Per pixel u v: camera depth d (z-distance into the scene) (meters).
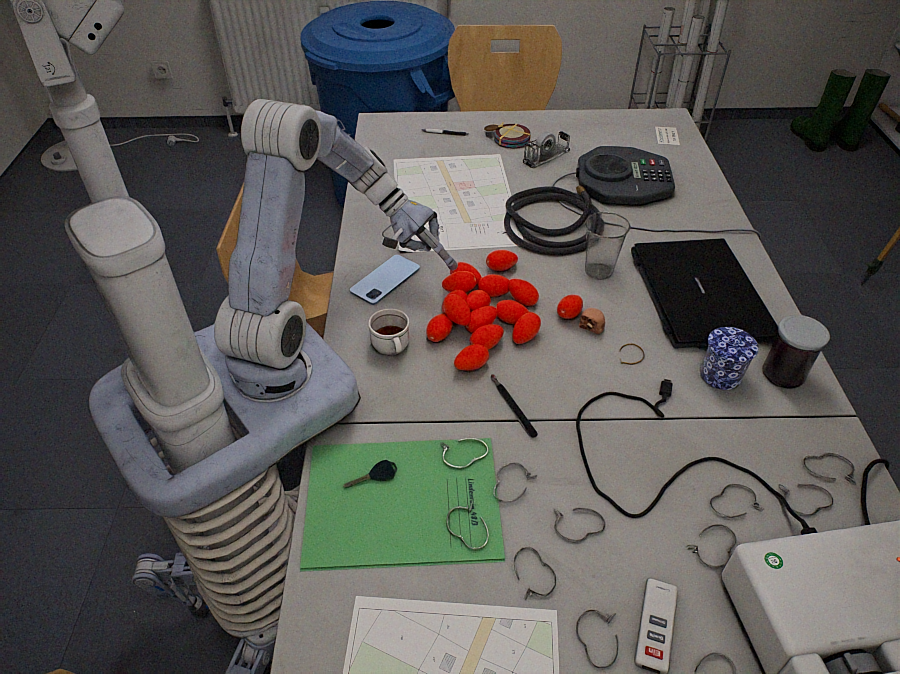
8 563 1.883
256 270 1.075
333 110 2.673
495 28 2.408
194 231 2.954
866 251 2.808
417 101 2.604
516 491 1.167
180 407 1.041
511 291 1.475
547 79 2.488
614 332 1.435
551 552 1.088
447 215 1.738
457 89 2.513
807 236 2.883
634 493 1.162
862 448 1.222
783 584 0.936
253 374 1.143
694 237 1.663
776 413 1.280
